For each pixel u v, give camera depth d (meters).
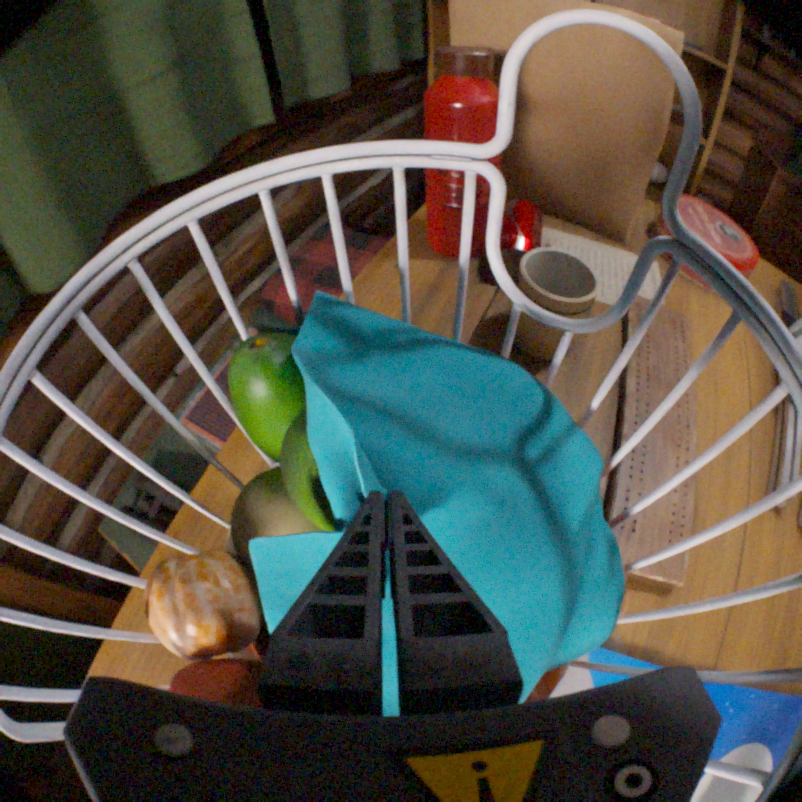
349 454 0.135
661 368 0.378
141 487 0.657
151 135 0.472
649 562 0.177
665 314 0.418
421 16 0.855
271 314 0.906
